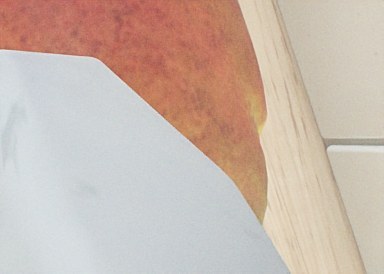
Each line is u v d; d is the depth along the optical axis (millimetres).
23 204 98
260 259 102
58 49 254
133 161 109
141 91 254
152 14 260
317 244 425
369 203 415
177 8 263
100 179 103
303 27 406
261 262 102
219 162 260
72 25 256
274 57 416
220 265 98
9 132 107
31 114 110
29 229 95
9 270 96
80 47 254
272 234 415
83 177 102
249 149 267
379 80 386
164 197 105
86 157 106
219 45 268
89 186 101
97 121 114
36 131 107
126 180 105
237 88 270
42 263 92
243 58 274
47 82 118
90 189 100
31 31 256
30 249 94
